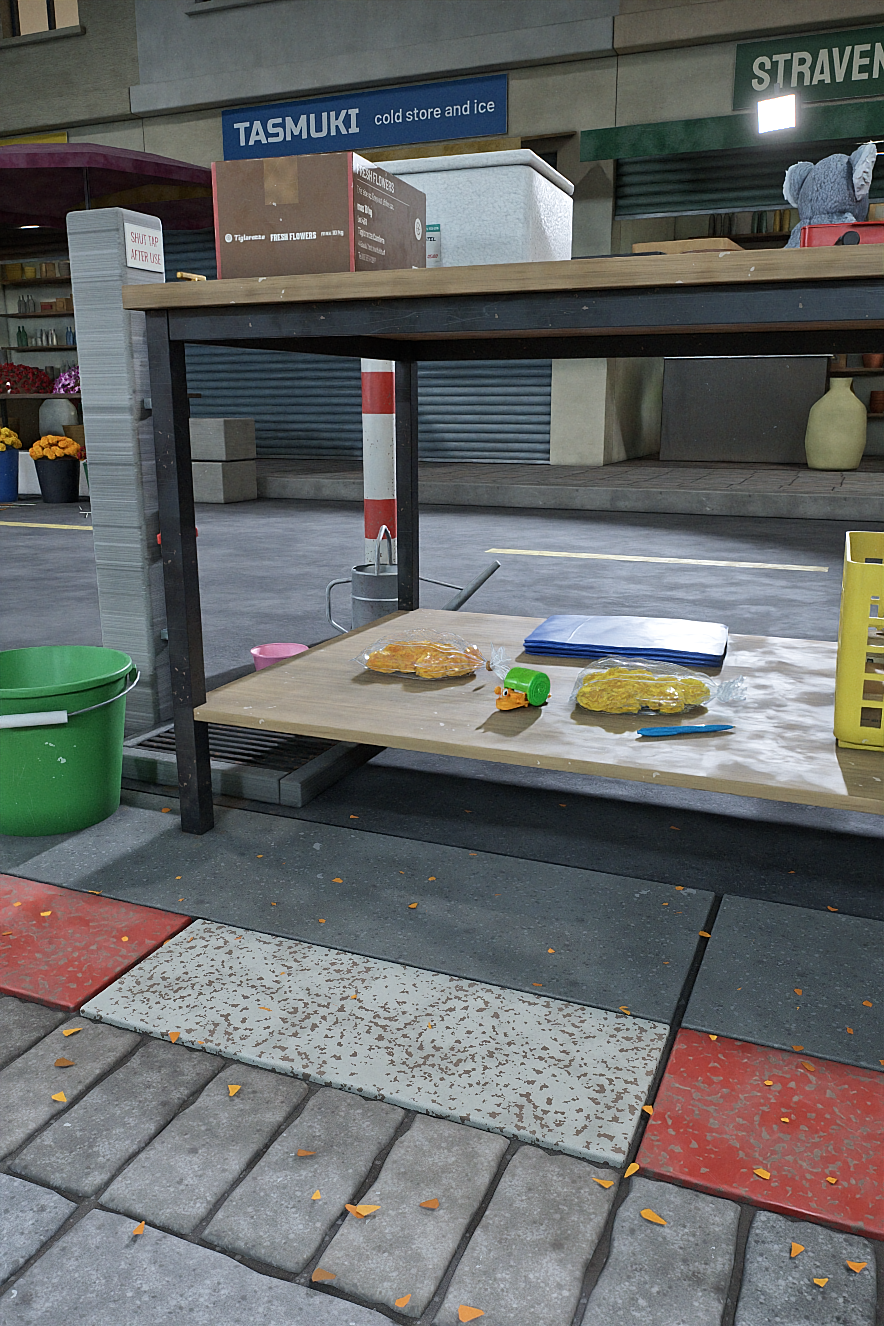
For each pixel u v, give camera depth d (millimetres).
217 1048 1026
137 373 1781
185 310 1331
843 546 4573
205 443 6517
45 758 1484
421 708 1479
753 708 1476
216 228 1322
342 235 1273
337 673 1671
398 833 1536
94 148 6277
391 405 2771
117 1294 743
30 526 5372
